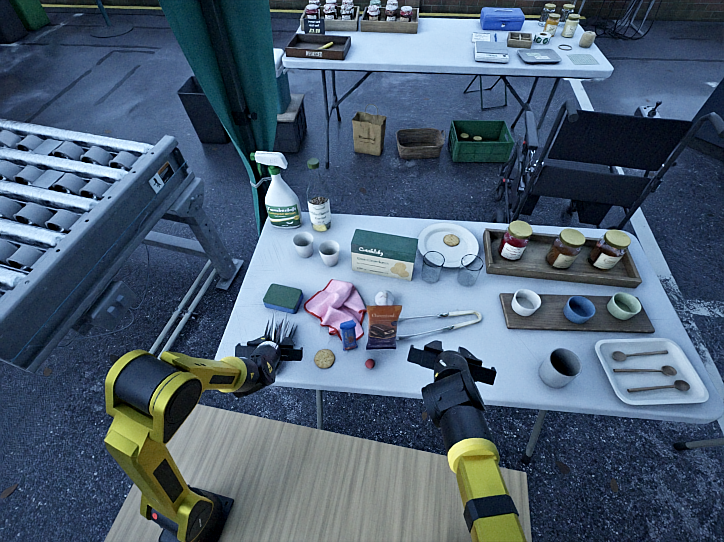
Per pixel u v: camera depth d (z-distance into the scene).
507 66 1.965
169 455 0.481
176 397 0.419
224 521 0.674
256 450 0.753
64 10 4.798
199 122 2.694
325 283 1.055
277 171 1.035
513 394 0.848
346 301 0.991
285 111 2.580
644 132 1.362
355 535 0.663
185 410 0.443
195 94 2.510
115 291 1.260
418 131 2.755
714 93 2.482
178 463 0.739
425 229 1.166
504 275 1.068
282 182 1.075
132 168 1.295
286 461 0.740
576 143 1.452
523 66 1.964
